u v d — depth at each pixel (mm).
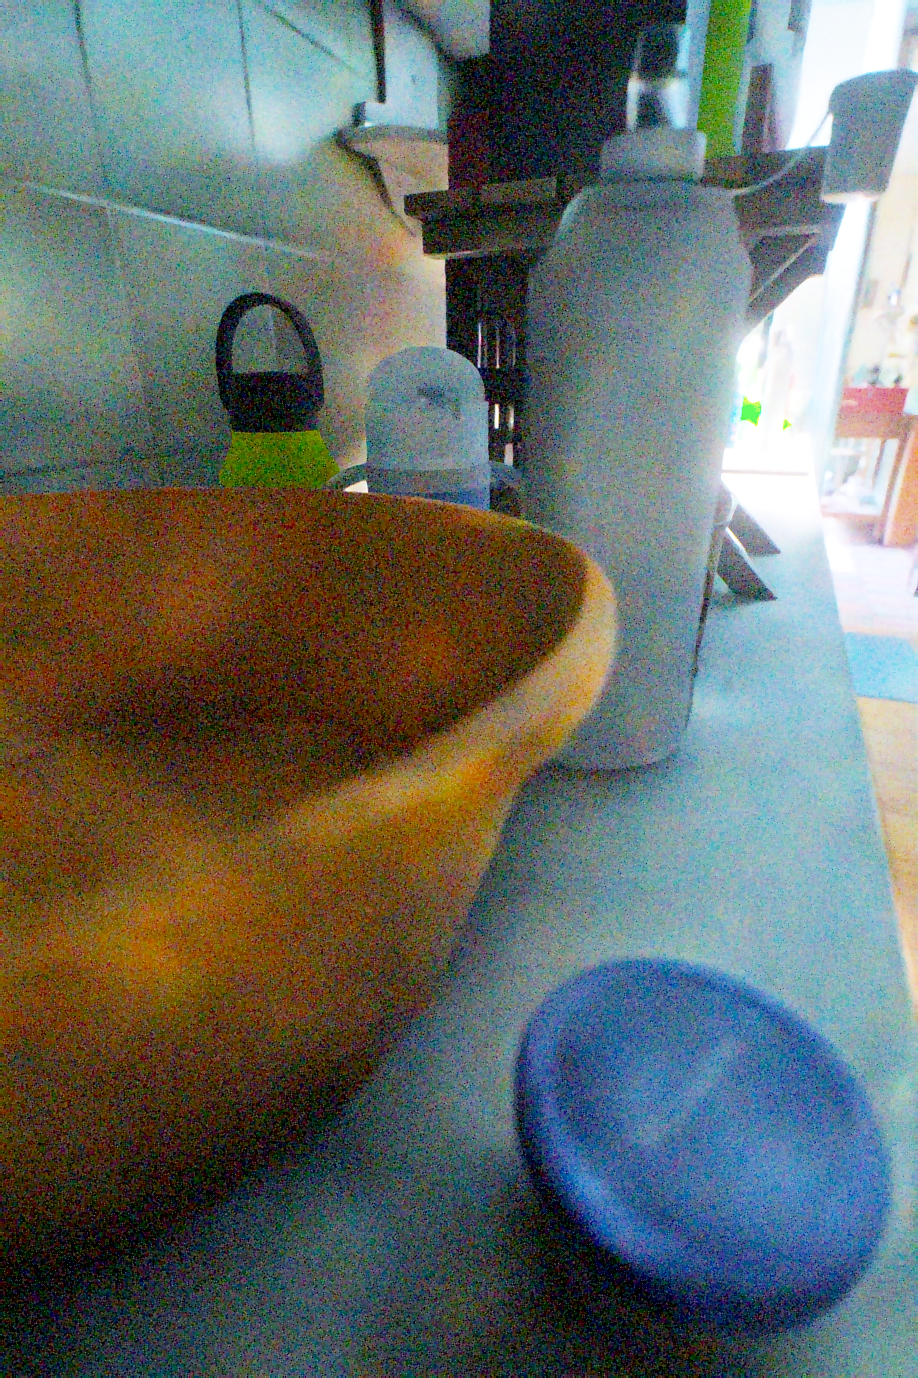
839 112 222
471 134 759
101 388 586
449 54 992
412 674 293
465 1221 140
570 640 133
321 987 113
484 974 198
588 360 231
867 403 4324
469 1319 126
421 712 288
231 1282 131
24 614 309
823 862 243
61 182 527
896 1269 132
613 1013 137
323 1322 126
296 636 327
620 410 235
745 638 451
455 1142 155
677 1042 131
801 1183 108
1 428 517
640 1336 114
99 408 587
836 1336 123
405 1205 143
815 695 370
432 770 90
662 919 218
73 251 544
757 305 612
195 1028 95
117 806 272
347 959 114
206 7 617
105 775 294
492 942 210
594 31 407
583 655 126
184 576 329
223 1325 125
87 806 273
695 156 214
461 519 269
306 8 729
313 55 750
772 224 407
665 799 280
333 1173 149
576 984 143
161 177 605
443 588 278
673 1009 138
